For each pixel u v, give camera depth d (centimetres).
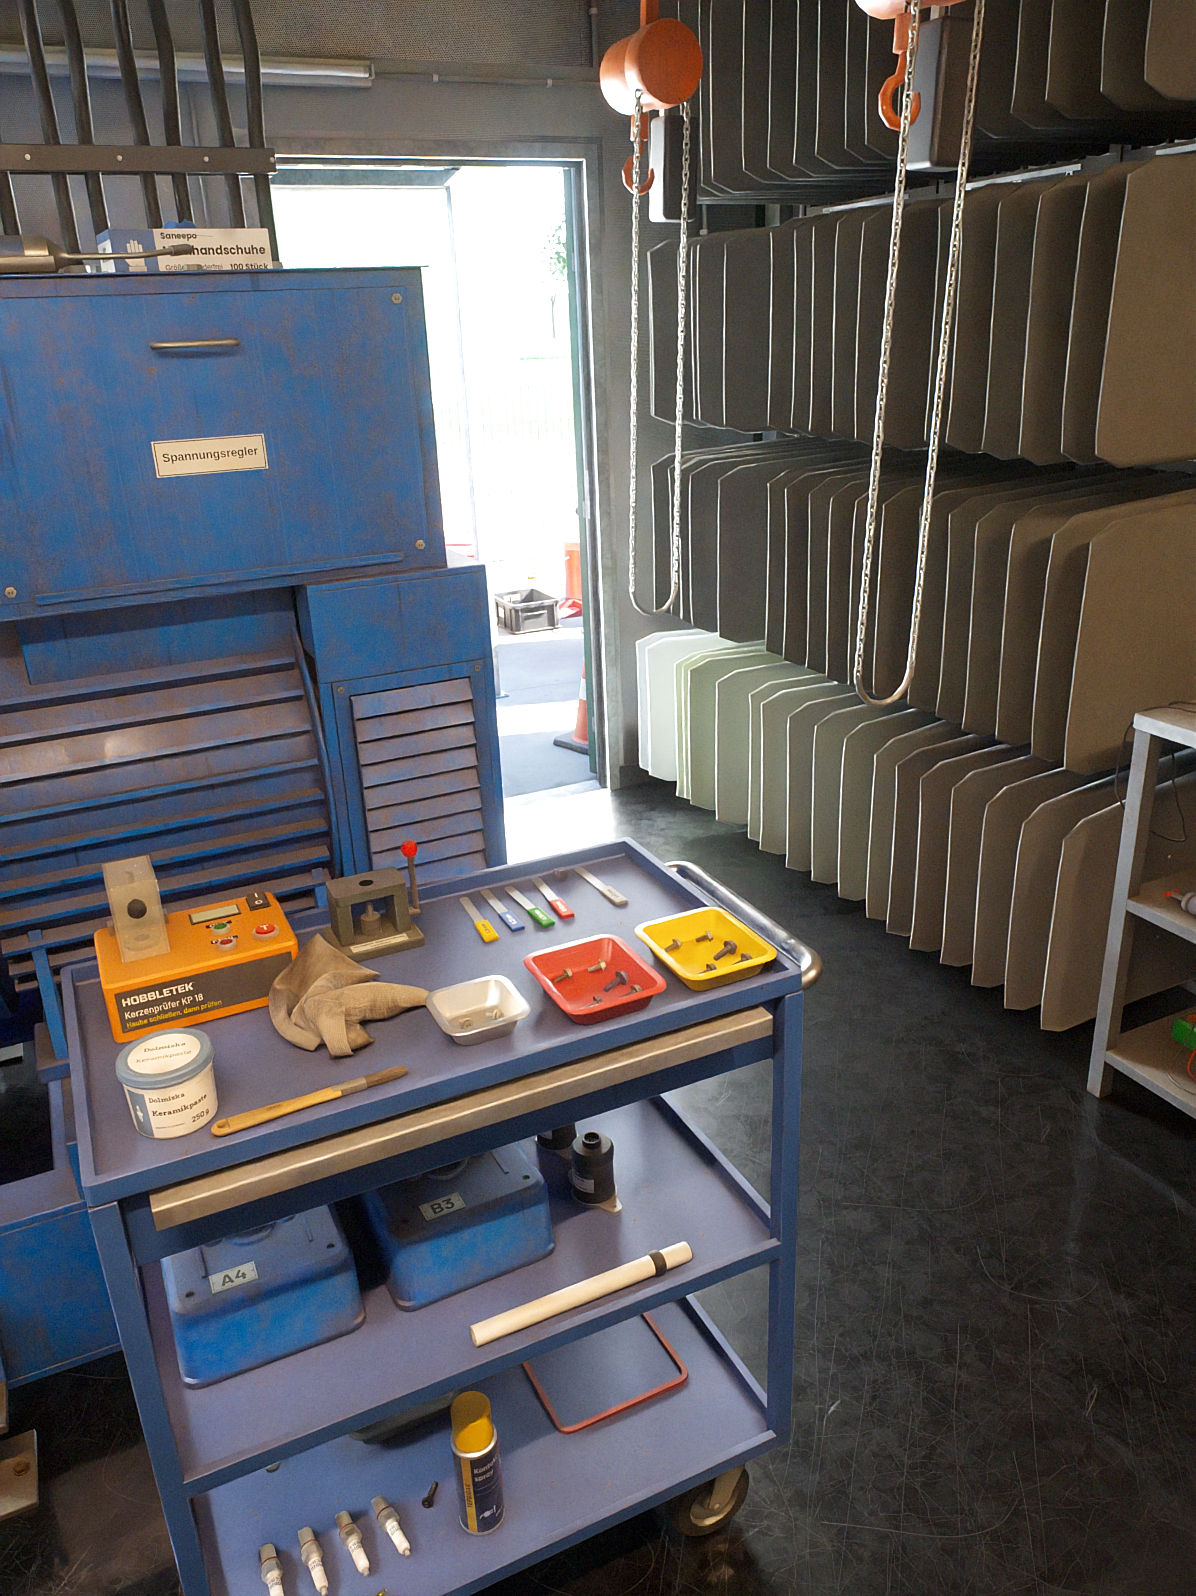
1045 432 233.2
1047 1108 251.0
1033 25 214.5
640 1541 165.5
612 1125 172.6
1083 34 209.4
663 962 139.3
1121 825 250.5
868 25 247.4
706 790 389.0
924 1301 203.5
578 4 342.6
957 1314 200.5
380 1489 156.0
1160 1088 237.3
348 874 202.7
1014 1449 176.4
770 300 318.6
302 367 175.1
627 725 428.2
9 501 164.3
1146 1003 286.8
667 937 144.1
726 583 348.4
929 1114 250.7
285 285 170.8
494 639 539.6
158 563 175.2
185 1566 122.5
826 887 352.3
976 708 263.9
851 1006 291.1
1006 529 250.8
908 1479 172.6
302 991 135.6
